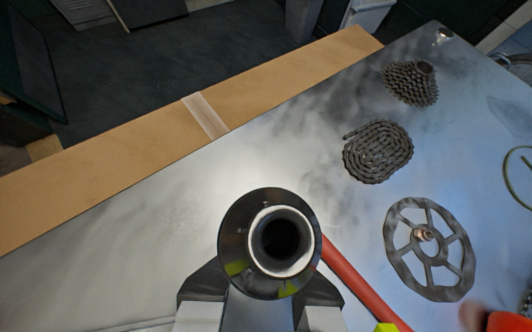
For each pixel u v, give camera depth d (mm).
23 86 919
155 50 1430
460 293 219
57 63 1263
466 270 230
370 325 196
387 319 182
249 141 261
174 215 211
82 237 191
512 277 237
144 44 1438
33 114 1017
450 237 245
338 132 289
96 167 333
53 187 311
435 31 451
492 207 275
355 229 233
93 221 198
